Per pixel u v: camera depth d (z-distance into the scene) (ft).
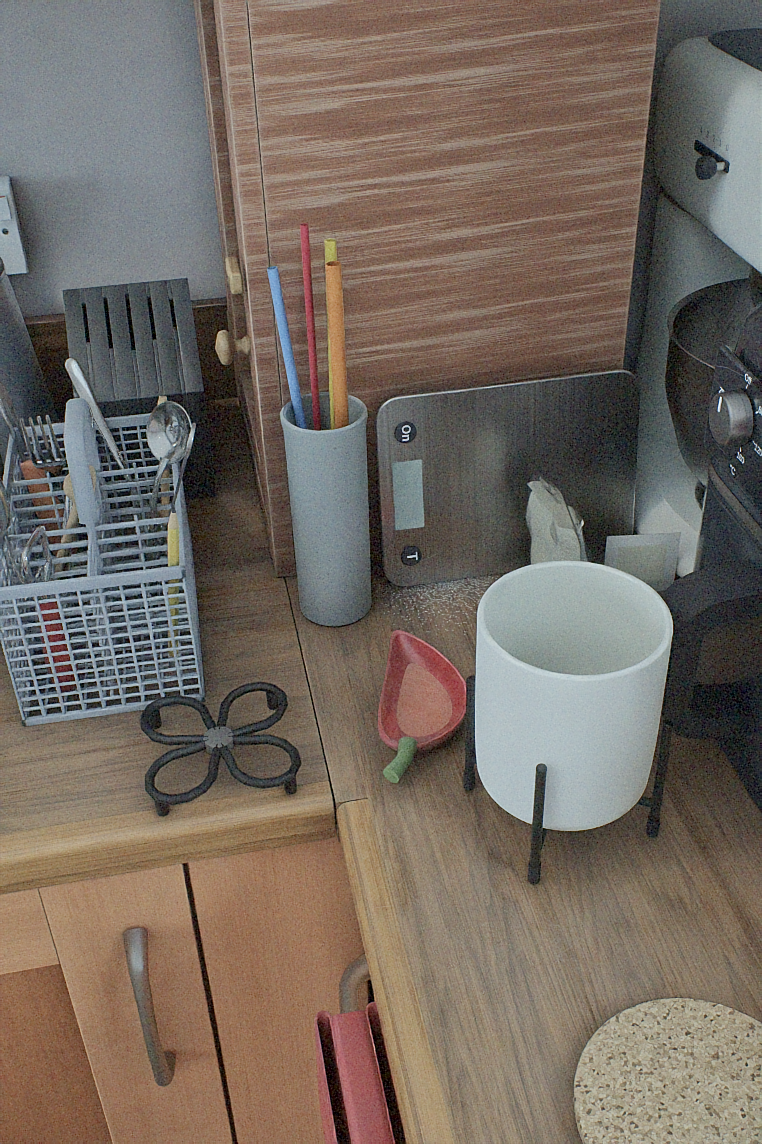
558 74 2.721
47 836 2.625
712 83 3.011
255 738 2.763
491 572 3.350
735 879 2.475
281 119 2.661
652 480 3.495
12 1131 3.307
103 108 3.695
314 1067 3.377
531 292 3.018
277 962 3.078
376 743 2.828
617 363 3.185
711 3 3.397
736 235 2.961
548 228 2.928
